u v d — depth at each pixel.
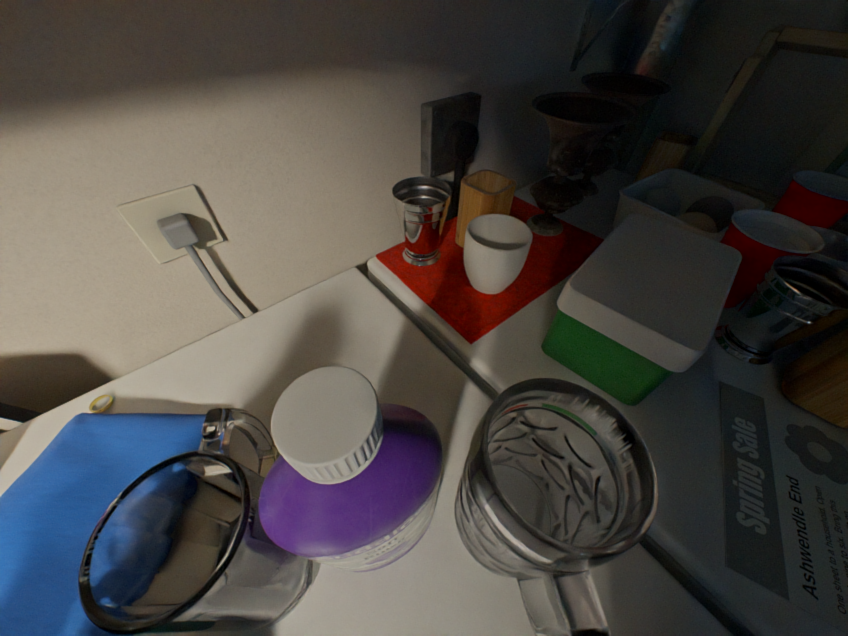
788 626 0.247
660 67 0.719
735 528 0.289
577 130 0.443
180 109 0.347
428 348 0.425
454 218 0.630
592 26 0.680
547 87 0.703
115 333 0.436
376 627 0.247
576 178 0.757
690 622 0.249
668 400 0.376
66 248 0.353
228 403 0.372
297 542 0.146
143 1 0.288
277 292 0.567
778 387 0.387
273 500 0.147
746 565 0.271
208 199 0.414
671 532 0.289
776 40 0.523
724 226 0.556
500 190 0.470
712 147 0.675
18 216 0.316
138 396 0.377
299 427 0.115
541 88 0.693
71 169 0.320
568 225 0.615
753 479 0.317
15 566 0.261
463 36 0.507
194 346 0.426
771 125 0.759
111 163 0.337
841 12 0.618
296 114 0.421
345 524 0.144
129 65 0.305
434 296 0.485
